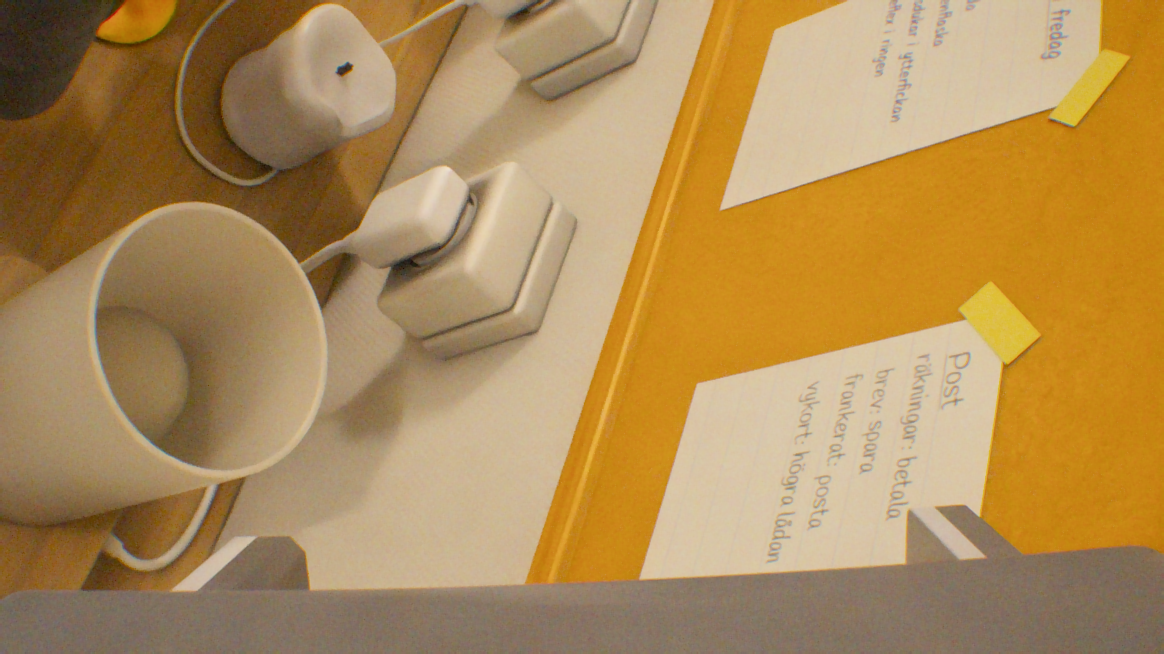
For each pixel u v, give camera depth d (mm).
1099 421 337
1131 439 327
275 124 707
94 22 277
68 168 655
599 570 443
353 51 716
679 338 489
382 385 654
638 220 582
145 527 646
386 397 644
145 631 93
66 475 486
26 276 594
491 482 540
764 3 595
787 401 428
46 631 93
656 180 555
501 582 496
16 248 626
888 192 456
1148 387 332
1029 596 90
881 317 421
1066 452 340
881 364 408
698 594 96
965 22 481
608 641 89
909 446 380
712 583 98
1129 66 406
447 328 599
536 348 577
